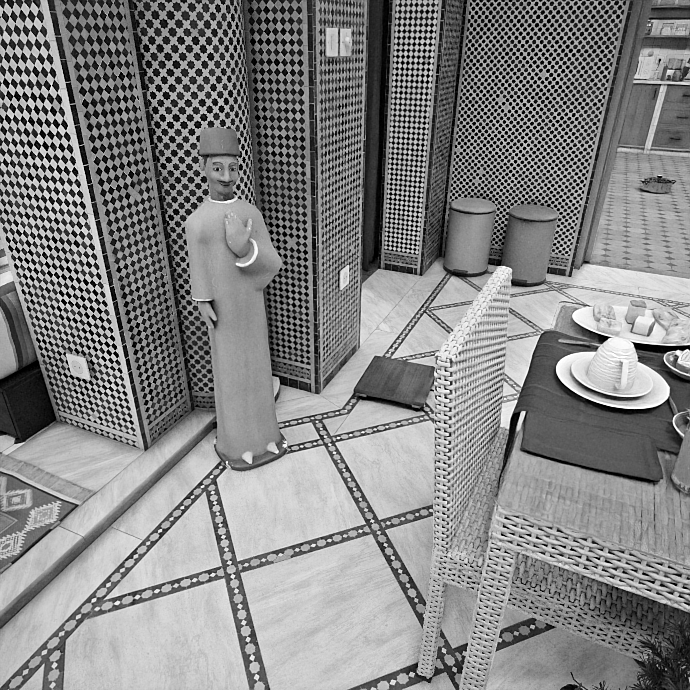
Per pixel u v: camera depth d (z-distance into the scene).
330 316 2.292
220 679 1.307
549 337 1.239
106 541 1.660
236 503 1.801
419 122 3.134
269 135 1.910
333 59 1.850
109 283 1.632
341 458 2.000
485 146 3.423
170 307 1.907
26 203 1.619
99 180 1.522
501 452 1.351
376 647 1.380
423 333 2.859
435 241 3.684
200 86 1.615
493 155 3.428
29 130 1.485
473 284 3.441
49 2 1.286
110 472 1.850
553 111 3.188
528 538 0.811
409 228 3.444
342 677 1.314
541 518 0.778
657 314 1.306
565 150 3.252
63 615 1.447
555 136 3.241
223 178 1.507
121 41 1.493
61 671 1.319
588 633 1.015
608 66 2.986
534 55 3.103
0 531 1.620
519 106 3.248
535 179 3.390
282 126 1.875
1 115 1.502
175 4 1.501
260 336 1.786
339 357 2.488
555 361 1.148
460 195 3.621
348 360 2.606
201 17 1.540
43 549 1.570
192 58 1.573
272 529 1.707
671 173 6.436
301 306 2.184
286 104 1.834
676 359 1.143
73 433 2.029
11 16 1.342
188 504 1.795
